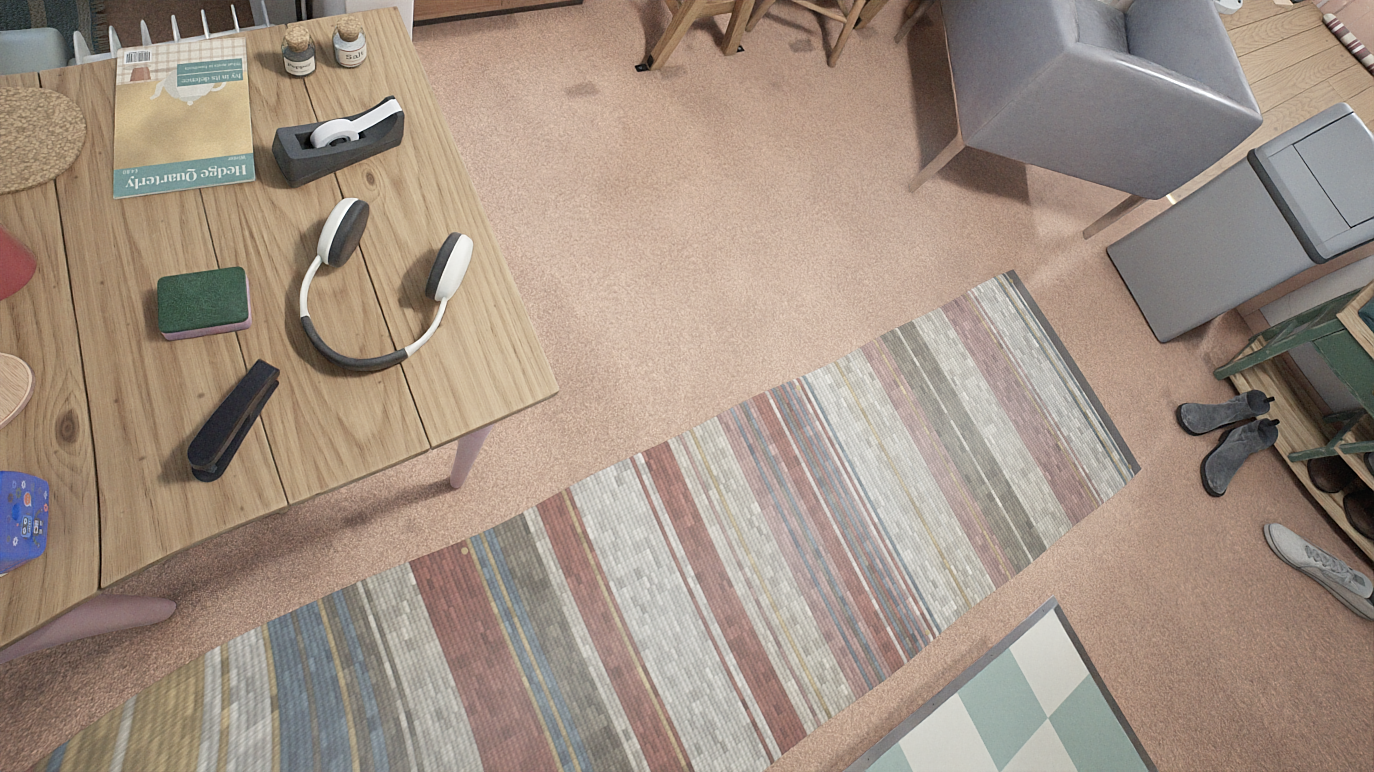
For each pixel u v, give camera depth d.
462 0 2.039
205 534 0.731
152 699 1.194
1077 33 1.888
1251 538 2.086
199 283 0.834
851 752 1.464
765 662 1.513
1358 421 2.220
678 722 1.398
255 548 1.326
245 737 1.197
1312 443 2.300
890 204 2.322
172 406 0.783
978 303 2.220
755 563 1.621
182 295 0.820
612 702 1.383
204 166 0.935
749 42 2.508
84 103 0.924
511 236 1.849
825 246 2.151
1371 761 1.868
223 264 0.886
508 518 1.515
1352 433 2.164
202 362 0.819
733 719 1.431
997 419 2.024
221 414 0.754
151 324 0.819
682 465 1.685
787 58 2.527
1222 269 2.160
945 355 2.081
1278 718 1.828
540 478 1.578
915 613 1.668
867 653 1.586
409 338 0.917
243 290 0.848
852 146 2.404
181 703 1.198
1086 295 2.390
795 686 1.503
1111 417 2.160
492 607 1.411
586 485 1.596
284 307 0.886
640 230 1.977
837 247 2.163
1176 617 1.869
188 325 0.805
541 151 2.008
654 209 2.026
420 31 2.090
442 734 1.267
